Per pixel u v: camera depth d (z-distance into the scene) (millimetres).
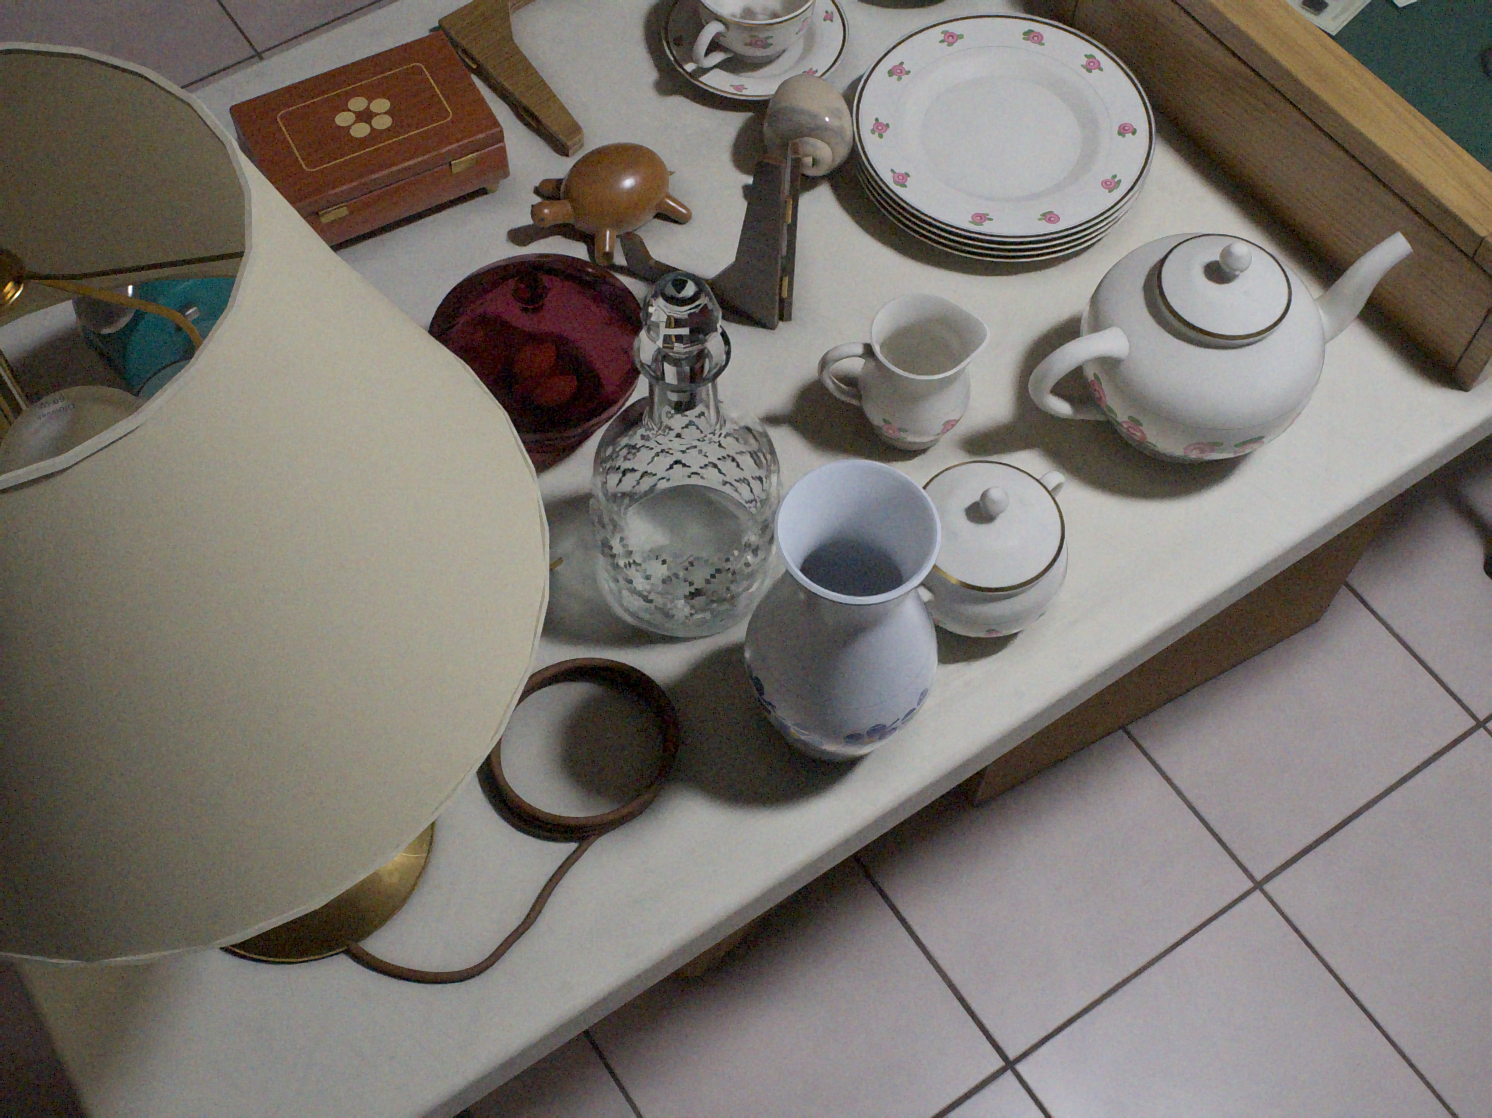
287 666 567
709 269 1130
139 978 897
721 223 1149
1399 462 1063
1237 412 975
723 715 974
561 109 1180
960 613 953
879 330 1014
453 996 894
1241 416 977
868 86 1160
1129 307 993
